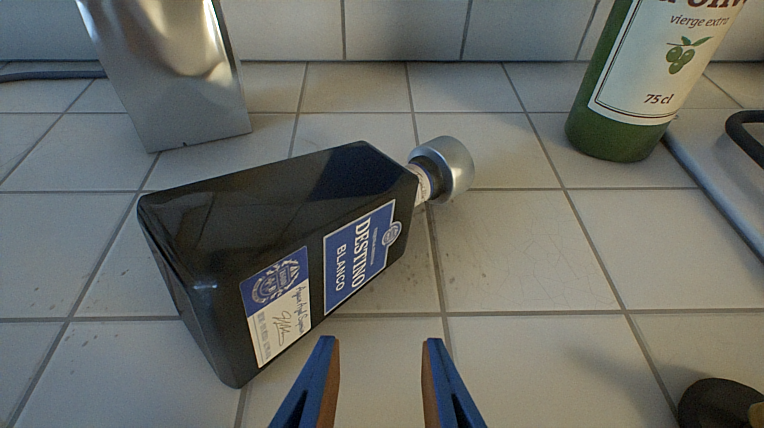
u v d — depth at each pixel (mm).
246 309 162
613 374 202
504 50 416
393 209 206
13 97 369
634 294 234
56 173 299
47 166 304
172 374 199
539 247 257
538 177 303
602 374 202
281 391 194
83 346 208
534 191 292
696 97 384
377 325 218
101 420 184
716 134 328
